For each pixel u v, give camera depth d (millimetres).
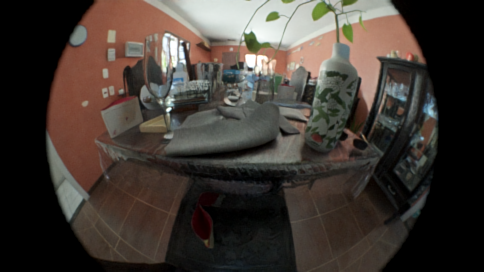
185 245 195
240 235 254
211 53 4481
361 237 268
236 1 1272
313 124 196
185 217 285
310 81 1924
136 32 723
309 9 1093
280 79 764
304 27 1931
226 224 286
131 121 238
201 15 1730
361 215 445
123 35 536
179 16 1495
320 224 535
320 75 161
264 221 298
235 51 4457
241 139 194
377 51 518
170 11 1142
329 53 1689
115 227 262
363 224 358
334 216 556
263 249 209
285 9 1359
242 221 300
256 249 210
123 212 417
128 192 603
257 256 189
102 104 591
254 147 206
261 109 242
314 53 2274
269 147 208
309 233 494
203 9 1470
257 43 138
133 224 383
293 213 672
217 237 241
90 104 411
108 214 306
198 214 260
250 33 142
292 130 264
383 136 667
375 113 643
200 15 1722
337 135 166
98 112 545
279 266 152
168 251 160
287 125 287
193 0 1057
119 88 822
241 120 253
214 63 484
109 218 284
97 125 545
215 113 333
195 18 1827
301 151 198
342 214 544
